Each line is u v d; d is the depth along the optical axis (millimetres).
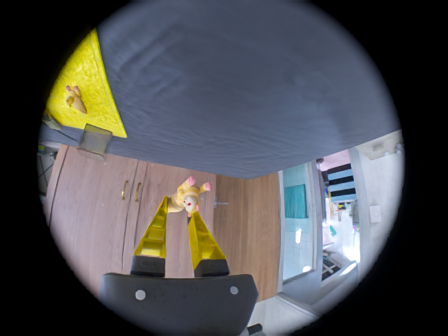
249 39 139
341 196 2893
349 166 2839
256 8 104
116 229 638
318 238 2031
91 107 251
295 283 1608
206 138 386
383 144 588
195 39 142
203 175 944
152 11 106
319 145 370
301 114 258
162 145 445
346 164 2917
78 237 538
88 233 570
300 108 242
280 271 1410
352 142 329
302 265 2158
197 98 243
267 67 173
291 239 2554
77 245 523
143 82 206
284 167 580
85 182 632
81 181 623
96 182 660
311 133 317
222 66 179
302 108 242
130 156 571
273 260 1374
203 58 168
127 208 693
